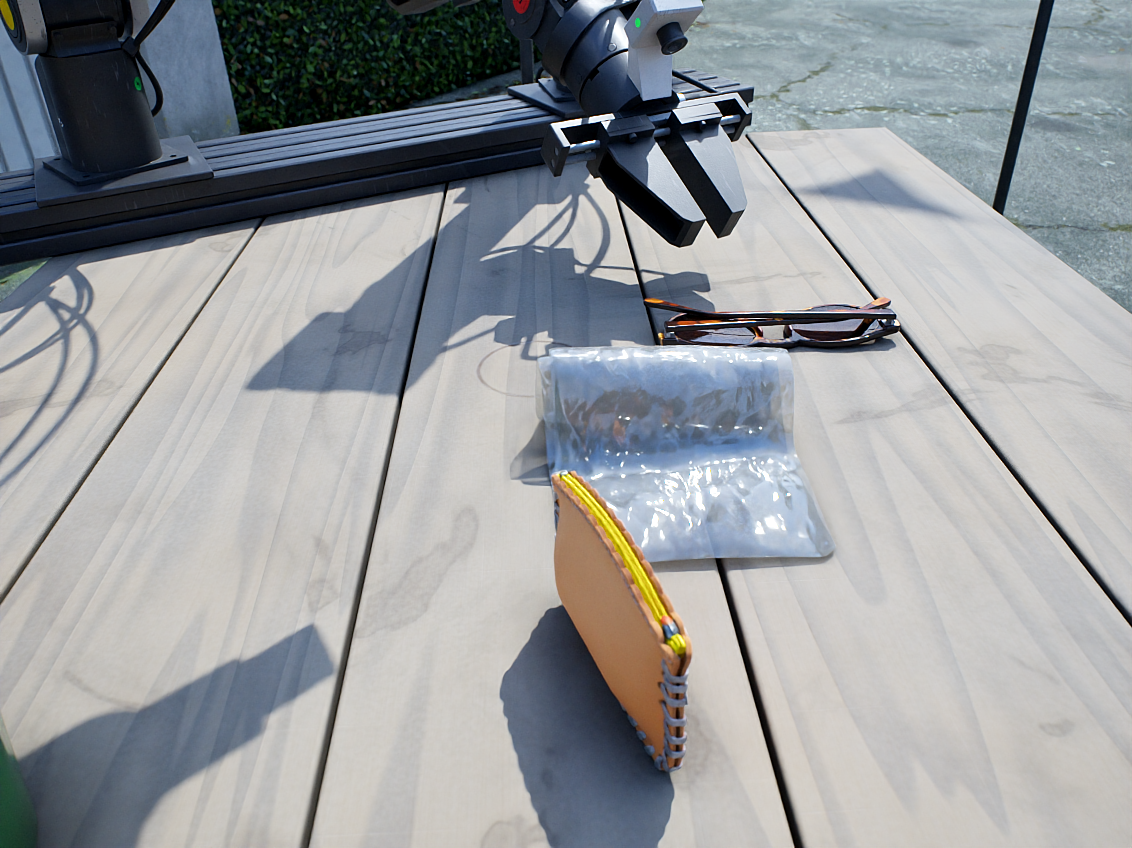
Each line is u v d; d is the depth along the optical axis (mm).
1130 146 3323
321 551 385
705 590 357
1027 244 648
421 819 276
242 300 608
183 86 3064
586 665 326
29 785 291
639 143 565
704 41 5343
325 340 554
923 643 330
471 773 289
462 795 283
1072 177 3039
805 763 289
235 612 355
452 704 313
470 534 391
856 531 385
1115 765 284
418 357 530
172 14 2958
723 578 371
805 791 280
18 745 304
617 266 636
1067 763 286
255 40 3325
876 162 822
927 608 345
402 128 819
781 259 638
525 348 535
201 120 3159
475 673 325
